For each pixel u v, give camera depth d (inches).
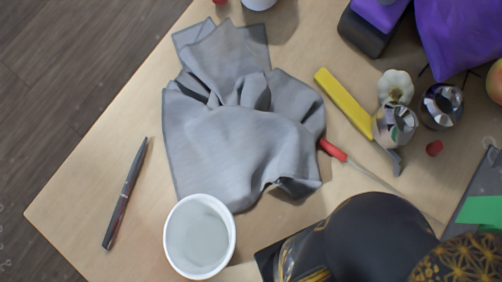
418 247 8.77
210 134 21.23
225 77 22.46
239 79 21.69
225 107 20.90
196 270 18.42
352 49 23.72
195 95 22.75
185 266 18.05
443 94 21.78
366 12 21.42
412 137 21.08
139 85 23.06
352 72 23.33
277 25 24.12
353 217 9.95
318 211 21.21
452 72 21.61
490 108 22.77
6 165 54.76
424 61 23.53
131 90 22.98
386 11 21.26
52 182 21.56
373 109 22.73
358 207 10.12
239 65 22.72
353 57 23.58
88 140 22.19
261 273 19.50
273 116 20.63
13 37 59.90
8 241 52.11
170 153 21.90
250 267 20.45
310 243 10.76
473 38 21.94
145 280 20.26
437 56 21.54
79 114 56.74
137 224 20.99
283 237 20.85
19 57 59.04
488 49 21.79
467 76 23.29
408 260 8.78
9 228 52.54
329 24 24.15
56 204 21.25
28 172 54.52
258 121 20.53
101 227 20.95
